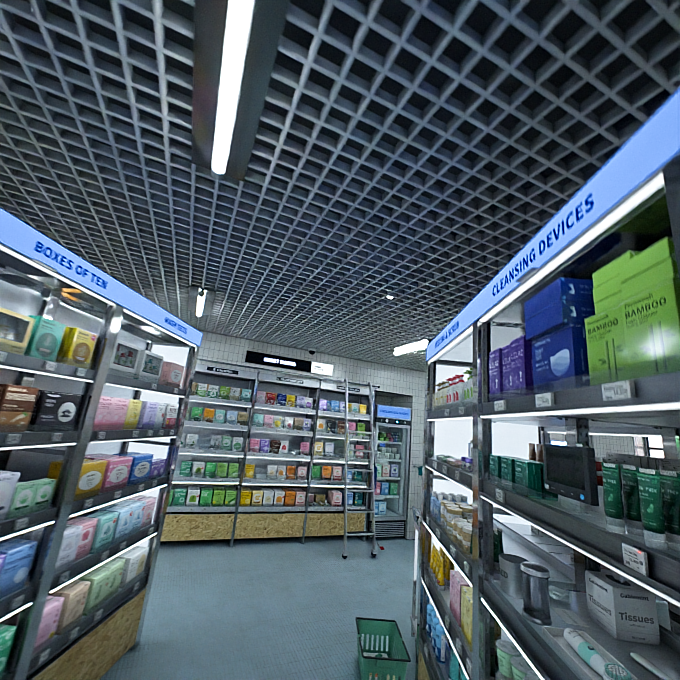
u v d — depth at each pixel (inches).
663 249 23.93
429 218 63.38
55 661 60.78
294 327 147.30
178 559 138.79
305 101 58.03
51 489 58.17
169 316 87.61
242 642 92.31
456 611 58.54
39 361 53.35
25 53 40.69
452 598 61.09
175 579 122.43
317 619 106.59
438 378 91.28
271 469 172.52
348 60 36.96
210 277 103.05
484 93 39.00
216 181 58.52
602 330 29.43
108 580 74.70
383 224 66.32
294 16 33.55
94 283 62.11
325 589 126.26
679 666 31.79
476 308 57.17
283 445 179.46
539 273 38.33
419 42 35.59
